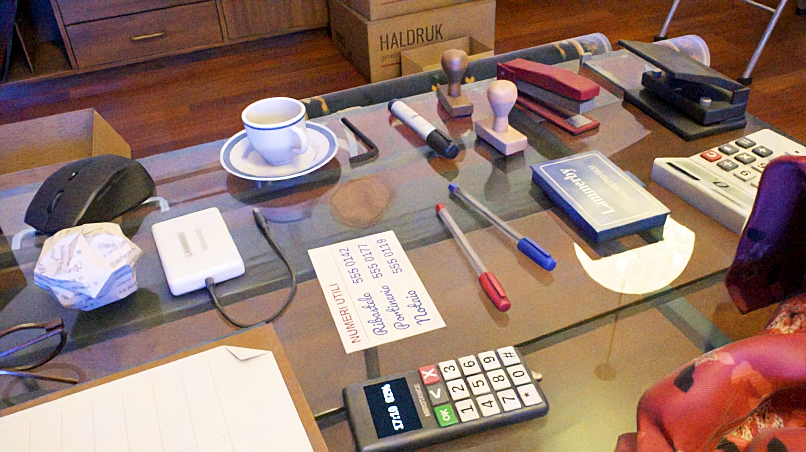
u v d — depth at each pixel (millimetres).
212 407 409
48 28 2911
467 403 423
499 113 679
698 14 3072
